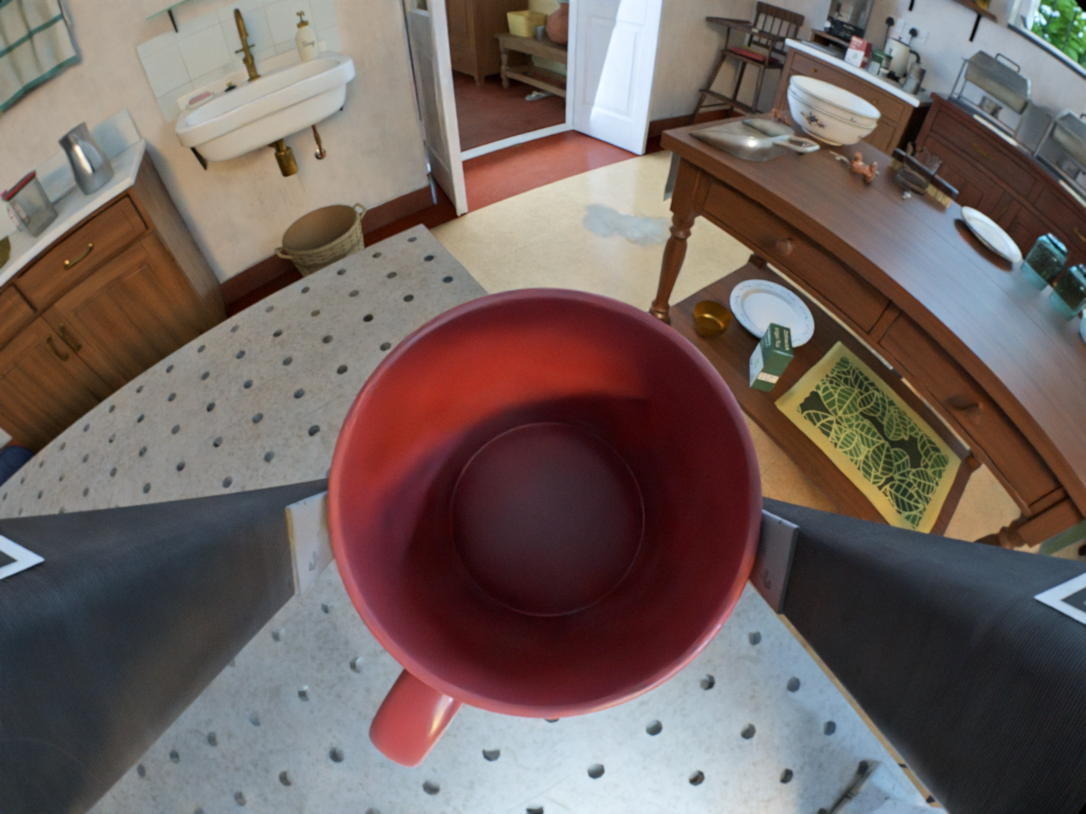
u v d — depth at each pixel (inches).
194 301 43.23
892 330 23.09
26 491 12.88
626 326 3.52
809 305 47.87
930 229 24.23
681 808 8.59
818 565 2.24
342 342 17.30
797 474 46.04
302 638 11.12
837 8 52.02
